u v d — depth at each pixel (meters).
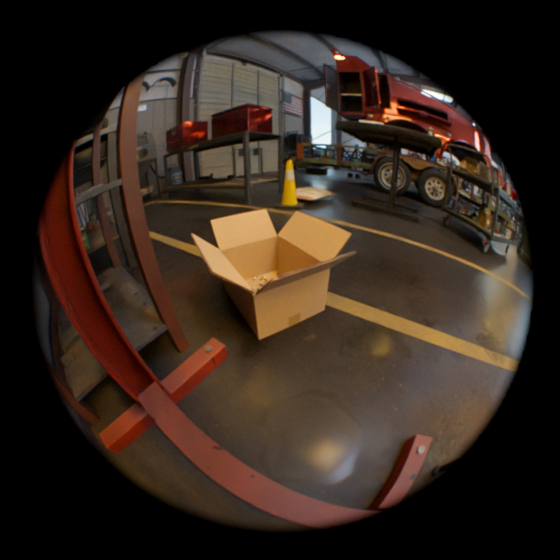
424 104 1.813
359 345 0.578
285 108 5.914
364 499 0.197
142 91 2.015
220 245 0.739
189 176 4.010
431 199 2.709
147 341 0.440
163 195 3.610
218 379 0.488
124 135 0.228
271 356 0.558
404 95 1.962
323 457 0.314
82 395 0.251
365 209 1.978
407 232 1.445
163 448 0.297
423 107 2.023
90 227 1.161
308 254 0.693
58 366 0.244
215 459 0.224
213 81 3.233
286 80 5.305
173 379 0.423
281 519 0.173
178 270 0.959
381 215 1.820
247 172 1.894
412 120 2.225
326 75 2.202
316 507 0.149
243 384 0.480
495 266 1.031
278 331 0.638
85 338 0.196
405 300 0.744
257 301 0.531
